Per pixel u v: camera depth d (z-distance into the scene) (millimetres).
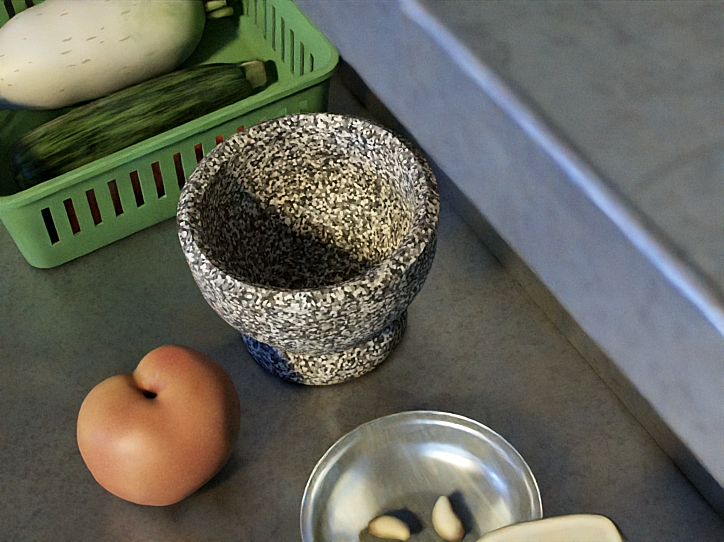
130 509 784
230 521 775
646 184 161
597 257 168
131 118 930
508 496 758
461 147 191
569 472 782
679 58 174
